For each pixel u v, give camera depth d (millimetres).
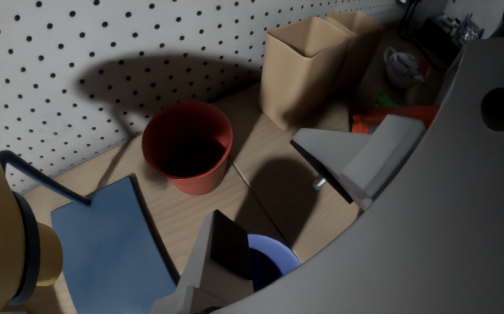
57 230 204
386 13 421
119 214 222
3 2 91
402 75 290
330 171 52
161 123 217
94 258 187
